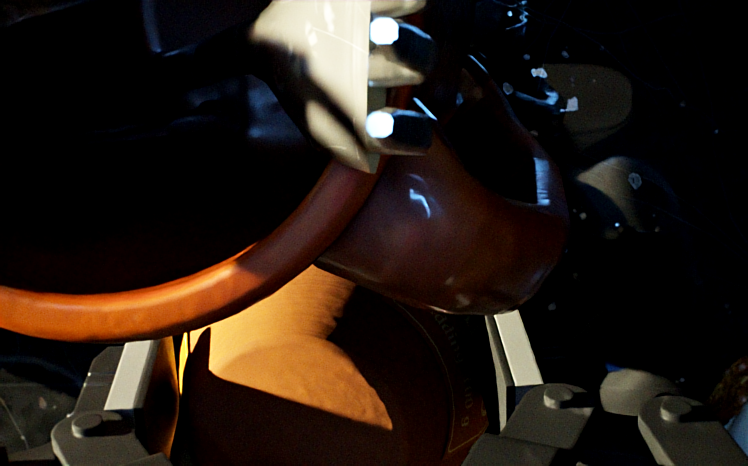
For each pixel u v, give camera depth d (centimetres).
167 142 21.8
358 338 21.8
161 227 19.4
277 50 14.5
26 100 20.6
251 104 26.0
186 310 14.9
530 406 19.6
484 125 23.4
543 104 25.8
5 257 16.1
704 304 26.2
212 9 25.7
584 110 25.7
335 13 13.3
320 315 22.1
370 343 21.9
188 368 23.8
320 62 13.6
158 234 18.9
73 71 22.9
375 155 12.9
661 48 25.3
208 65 17.7
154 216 20.0
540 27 25.5
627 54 25.4
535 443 17.7
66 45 22.9
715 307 26.2
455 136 24.2
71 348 28.6
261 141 26.0
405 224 14.5
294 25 14.1
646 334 26.5
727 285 26.0
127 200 20.4
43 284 15.6
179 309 14.9
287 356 21.4
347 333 21.8
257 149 26.0
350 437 21.6
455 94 24.2
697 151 25.6
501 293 15.5
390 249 14.6
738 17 24.9
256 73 15.2
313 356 21.4
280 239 14.5
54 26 22.5
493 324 22.6
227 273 14.7
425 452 22.4
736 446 18.3
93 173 20.8
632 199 26.0
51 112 21.2
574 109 25.8
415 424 21.9
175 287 15.0
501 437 17.9
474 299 15.2
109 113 23.5
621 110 25.6
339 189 14.3
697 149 25.6
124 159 22.3
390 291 14.9
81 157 18.6
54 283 15.7
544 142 26.0
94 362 22.6
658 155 25.7
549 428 18.9
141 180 21.8
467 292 15.0
